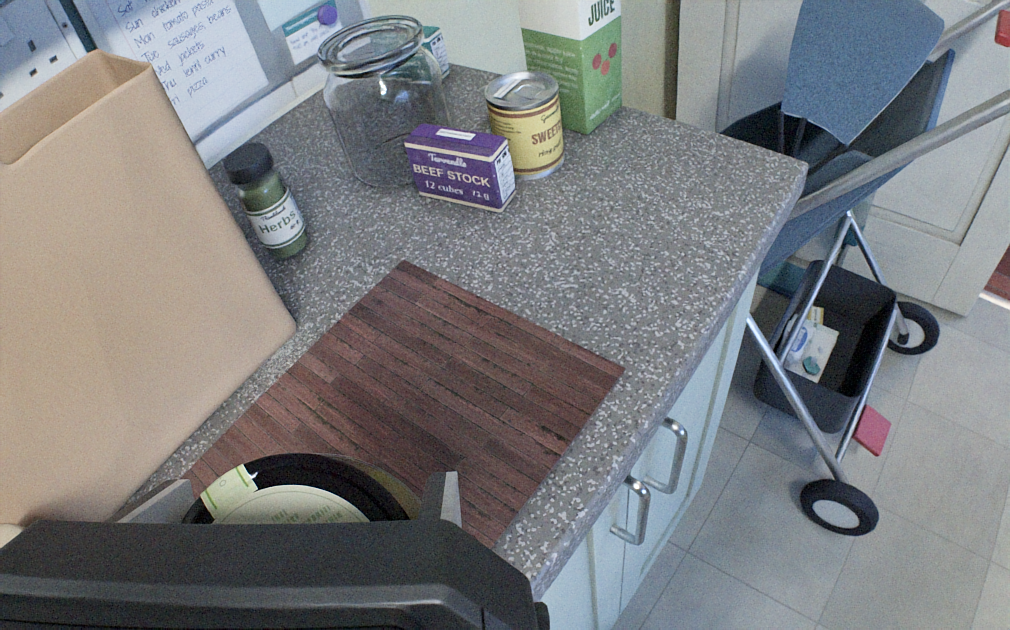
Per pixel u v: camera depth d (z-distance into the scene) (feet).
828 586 3.641
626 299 1.518
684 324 1.447
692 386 2.155
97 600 0.275
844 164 2.422
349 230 1.820
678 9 4.893
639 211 1.721
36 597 0.271
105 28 1.628
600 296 1.534
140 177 1.051
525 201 1.804
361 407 1.387
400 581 0.299
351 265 1.717
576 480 1.227
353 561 0.317
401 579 0.300
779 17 3.987
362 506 0.522
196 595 0.283
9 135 1.050
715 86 4.691
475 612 0.299
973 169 3.914
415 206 1.853
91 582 0.280
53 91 1.094
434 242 1.735
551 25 1.741
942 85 2.439
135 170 1.036
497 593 0.329
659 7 4.313
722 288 1.505
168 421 1.325
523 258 1.651
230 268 1.320
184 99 1.977
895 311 4.305
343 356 1.490
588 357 1.405
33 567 0.286
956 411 4.288
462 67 2.420
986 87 3.455
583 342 1.449
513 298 1.563
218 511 0.500
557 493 1.214
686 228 1.656
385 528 0.354
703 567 3.863
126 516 0.442
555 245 1.669
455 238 1.735
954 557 3.590
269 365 1.515
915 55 2.170
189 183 1.145
